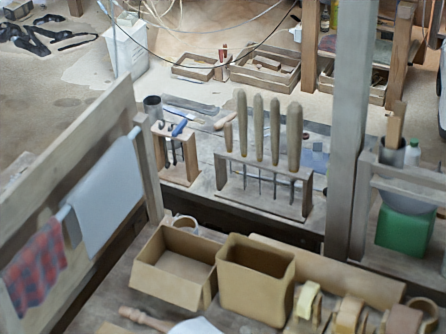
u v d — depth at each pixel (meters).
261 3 4.789
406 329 1.849
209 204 2.517
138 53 4.439
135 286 2.178
